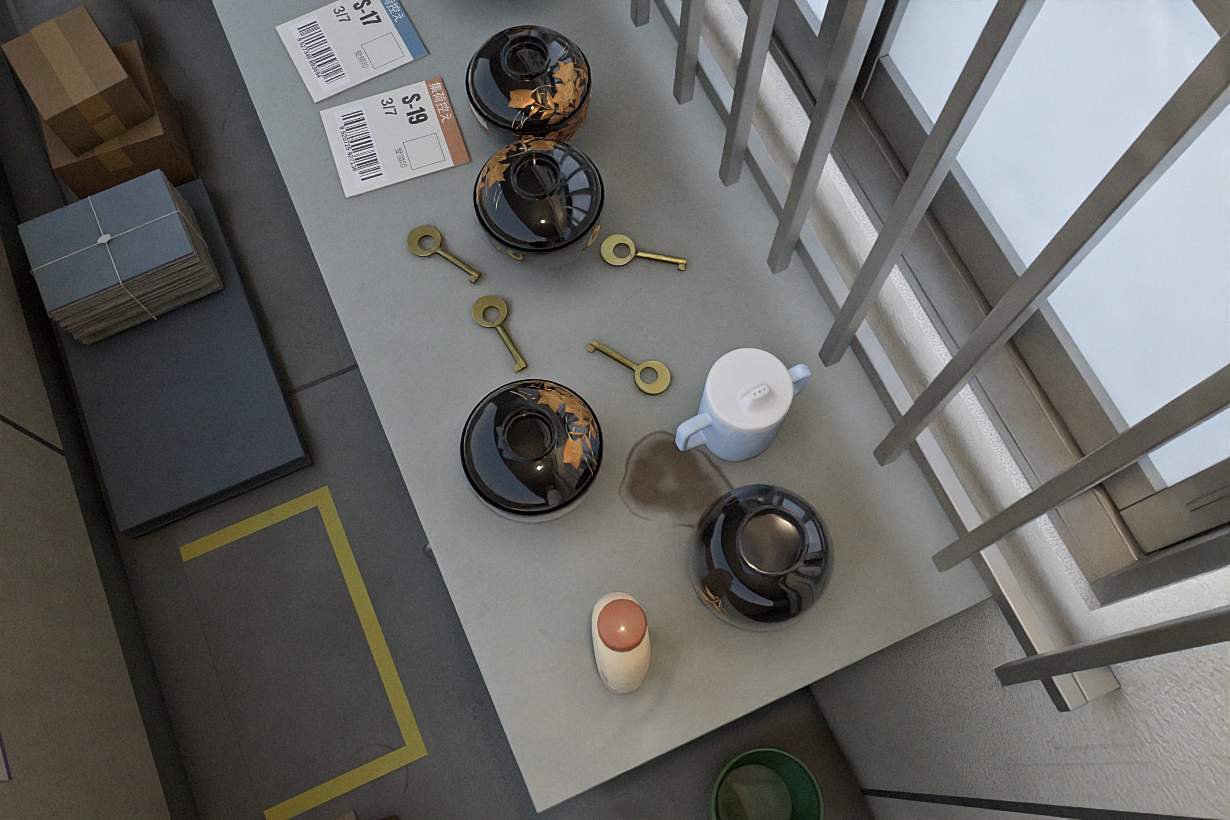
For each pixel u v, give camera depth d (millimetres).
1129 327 732
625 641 695
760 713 1850
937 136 613
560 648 895
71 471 1878
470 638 898
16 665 1408
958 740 1210
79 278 1895
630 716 877
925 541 925
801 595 816
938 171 639
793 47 943
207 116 2256
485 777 1815
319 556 1942
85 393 1981
